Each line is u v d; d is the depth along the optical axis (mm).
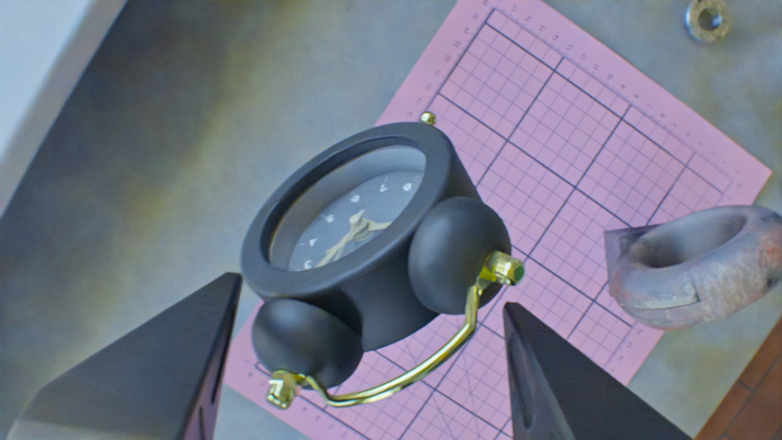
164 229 356
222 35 346
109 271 358
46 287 359
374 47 347
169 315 119
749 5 345
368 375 362
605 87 347
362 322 144
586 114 348
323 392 127
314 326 133
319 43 346
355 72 348
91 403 91
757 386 1246
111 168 352
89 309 360
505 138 349
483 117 348
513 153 350
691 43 347
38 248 356
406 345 360
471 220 131
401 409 364
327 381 138
